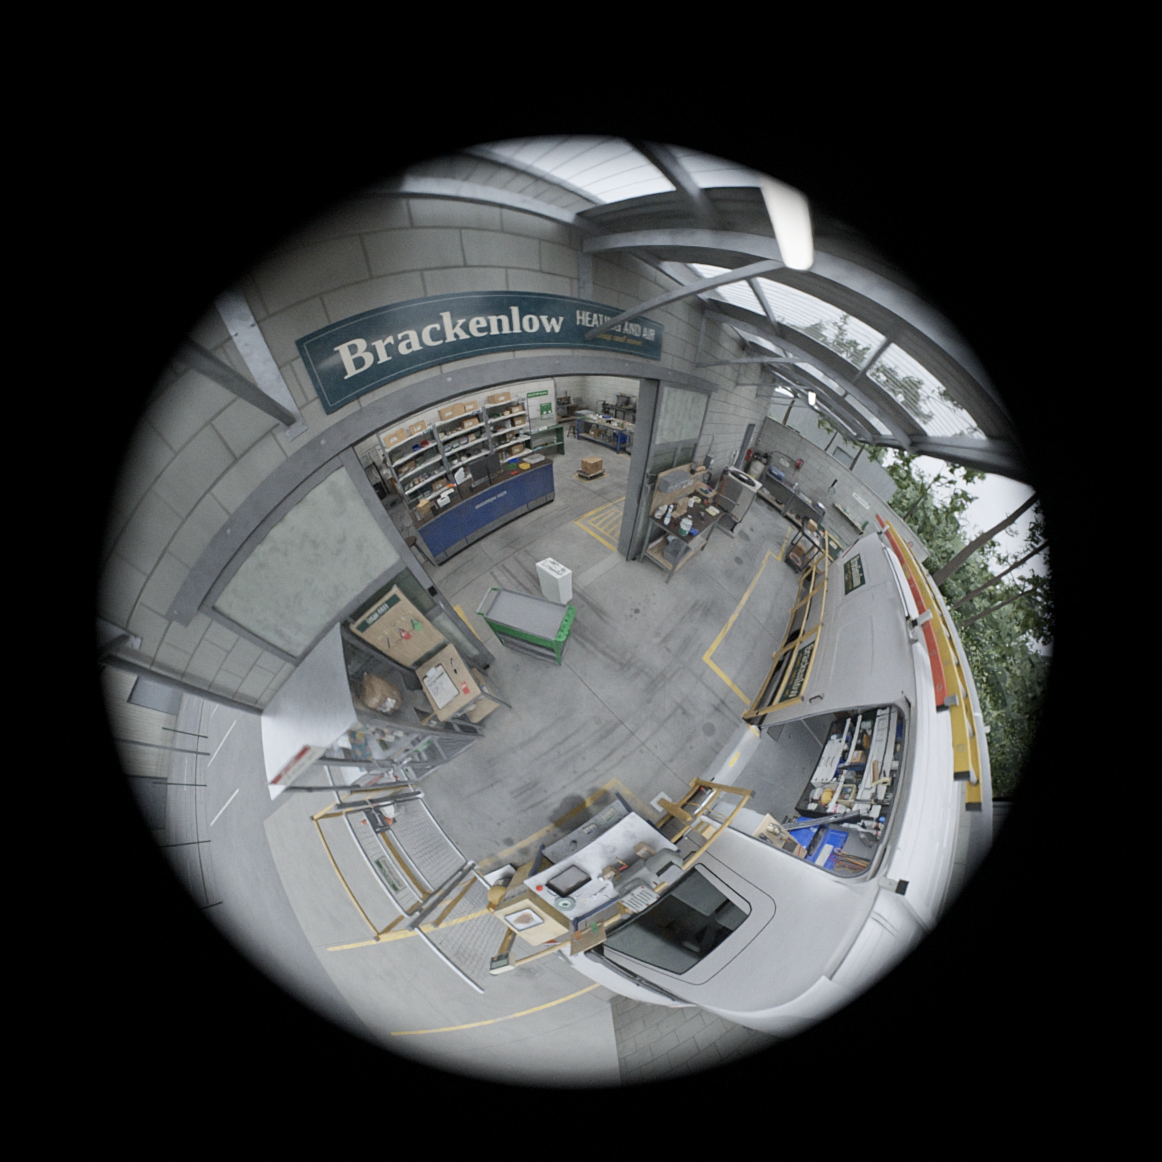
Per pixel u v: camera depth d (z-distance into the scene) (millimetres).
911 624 479
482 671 2418
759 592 3113
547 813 1779
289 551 496
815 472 3066
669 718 2279
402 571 1213
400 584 1257
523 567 3342
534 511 4027
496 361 605
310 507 498
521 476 3261
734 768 1874
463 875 1083
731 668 2519
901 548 732
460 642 1998
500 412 3645
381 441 2440
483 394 3068
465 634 1973
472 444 3866
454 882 926
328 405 305
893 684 527
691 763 1991
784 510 4583
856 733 1235
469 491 2986
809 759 1684
